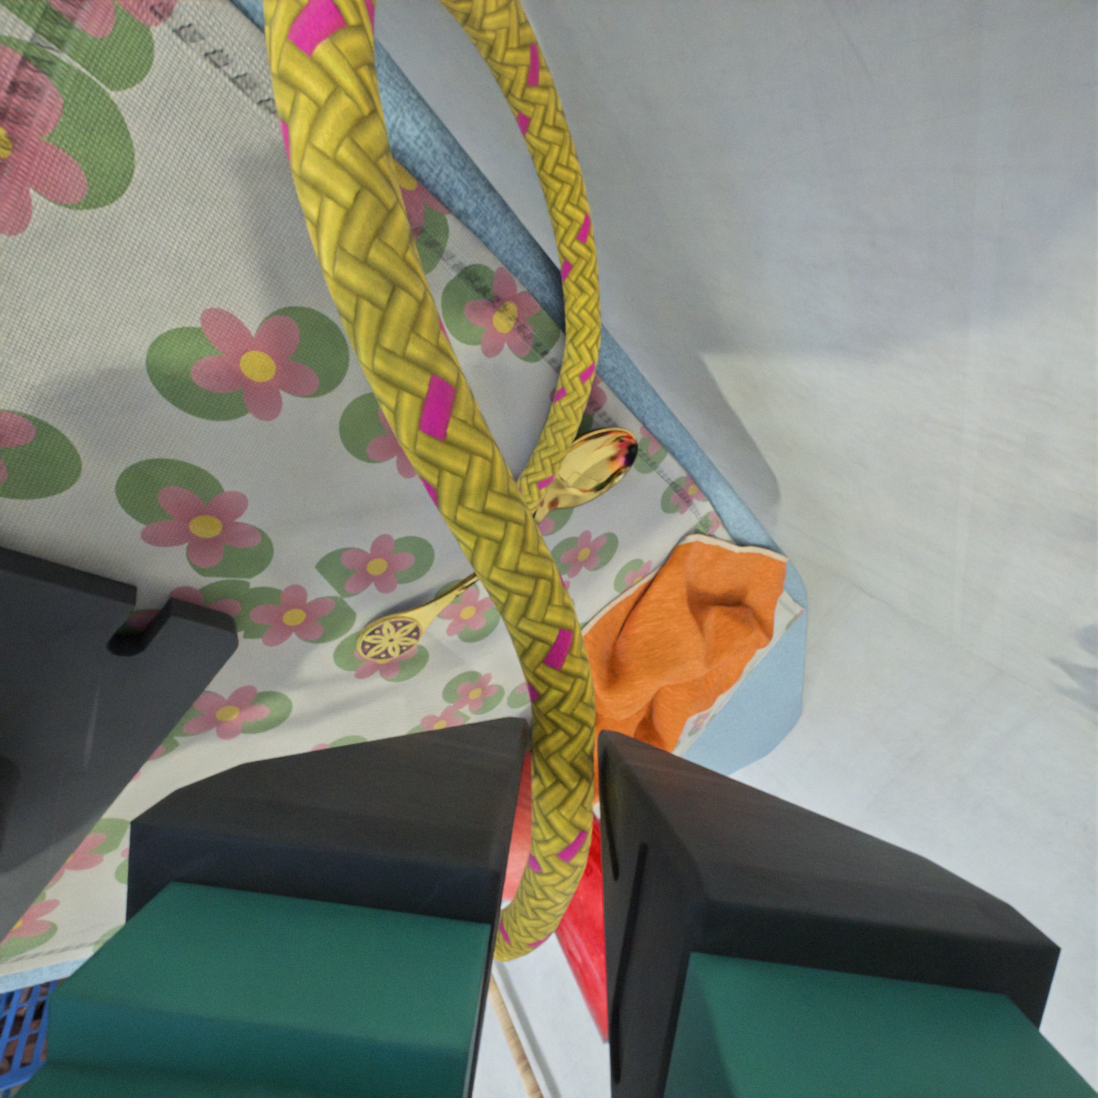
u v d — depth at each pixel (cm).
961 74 11.5
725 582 31.5
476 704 24.1
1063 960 52.5
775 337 27.0
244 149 9.6
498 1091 86.5
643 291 32.6
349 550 15.8
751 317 26.8
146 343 10.4
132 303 10.0
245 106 9.3
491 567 6.7
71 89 8.2
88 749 13.5
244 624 15.1
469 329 14.0
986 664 63.5
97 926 18.3
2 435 9.9
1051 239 13.4
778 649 46.4
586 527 21.5
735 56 14.6
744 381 34.9
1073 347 15.9
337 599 16.5
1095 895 52.5
